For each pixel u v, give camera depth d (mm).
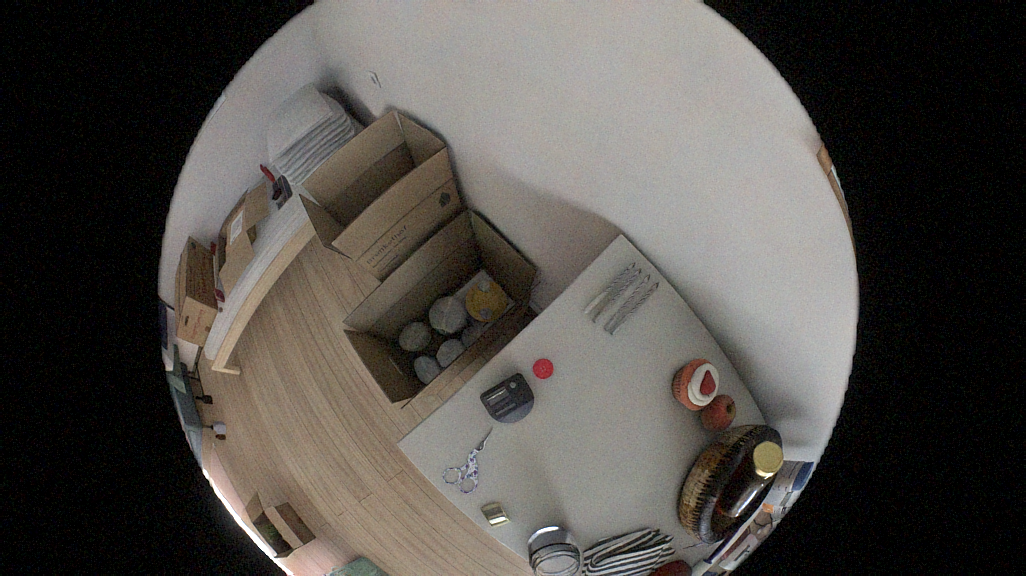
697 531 207
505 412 348
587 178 420
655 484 317
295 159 953
